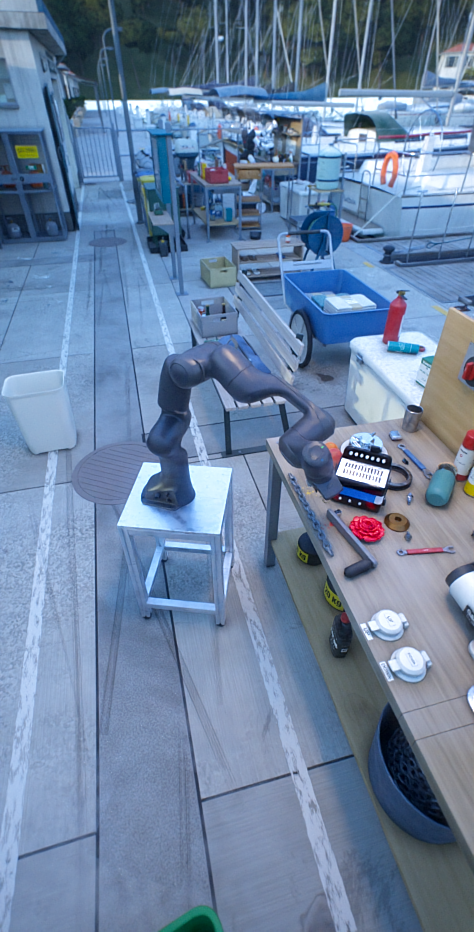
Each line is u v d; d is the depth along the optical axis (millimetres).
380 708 1627
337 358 4235
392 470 1731
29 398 2841
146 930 1360
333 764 1682
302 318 3786
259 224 8278
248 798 1603
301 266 4374
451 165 10098
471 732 1022
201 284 5892
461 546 1440
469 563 1368
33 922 1378
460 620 1238
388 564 1388
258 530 2589
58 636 2089
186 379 1298
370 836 1520
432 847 1330
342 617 1659
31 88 6928
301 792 1615
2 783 1646
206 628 2118
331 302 3641
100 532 2584
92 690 1898
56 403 2917
